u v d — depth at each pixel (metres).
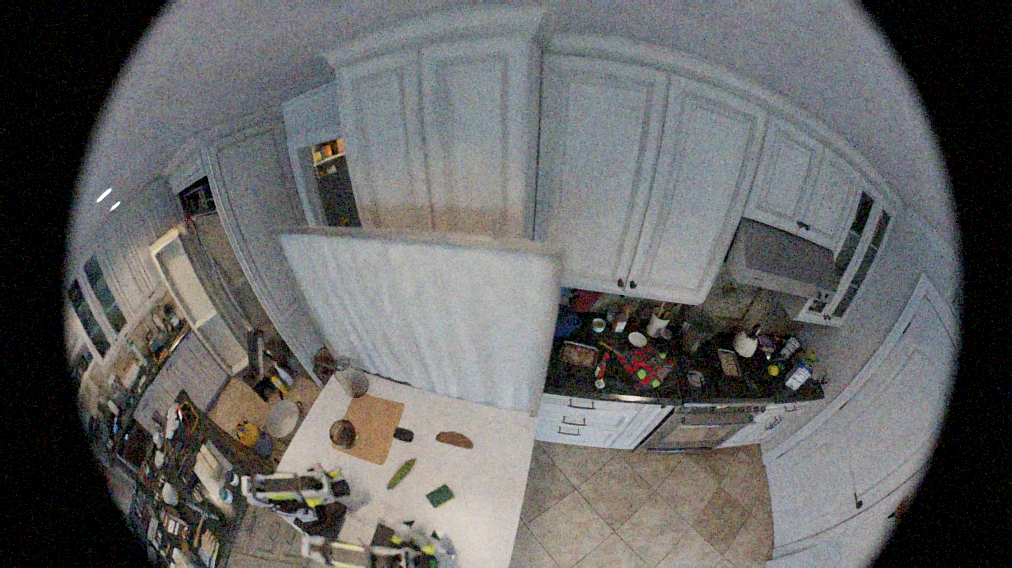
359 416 1.145
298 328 1.819
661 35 0.479
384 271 0.856
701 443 1.523
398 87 0.630
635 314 1.641
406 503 0.849
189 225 1.166
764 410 1.142
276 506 0.475
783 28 0.147
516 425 1.176
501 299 0.824
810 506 0.690
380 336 1.110
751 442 1.549
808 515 0.655
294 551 0.802
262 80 0.513
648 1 0.300
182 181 0.854
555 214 1.096
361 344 1.209
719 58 0.483
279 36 0.277
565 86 0.776
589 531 1.356
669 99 0.705
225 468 0.688
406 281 0.861
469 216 0.861
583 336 1.632
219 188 0.926
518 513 0.853
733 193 0.845
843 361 0.910
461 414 1.213
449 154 0.751
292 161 1.459
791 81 0.339
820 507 0.585
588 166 0.938
